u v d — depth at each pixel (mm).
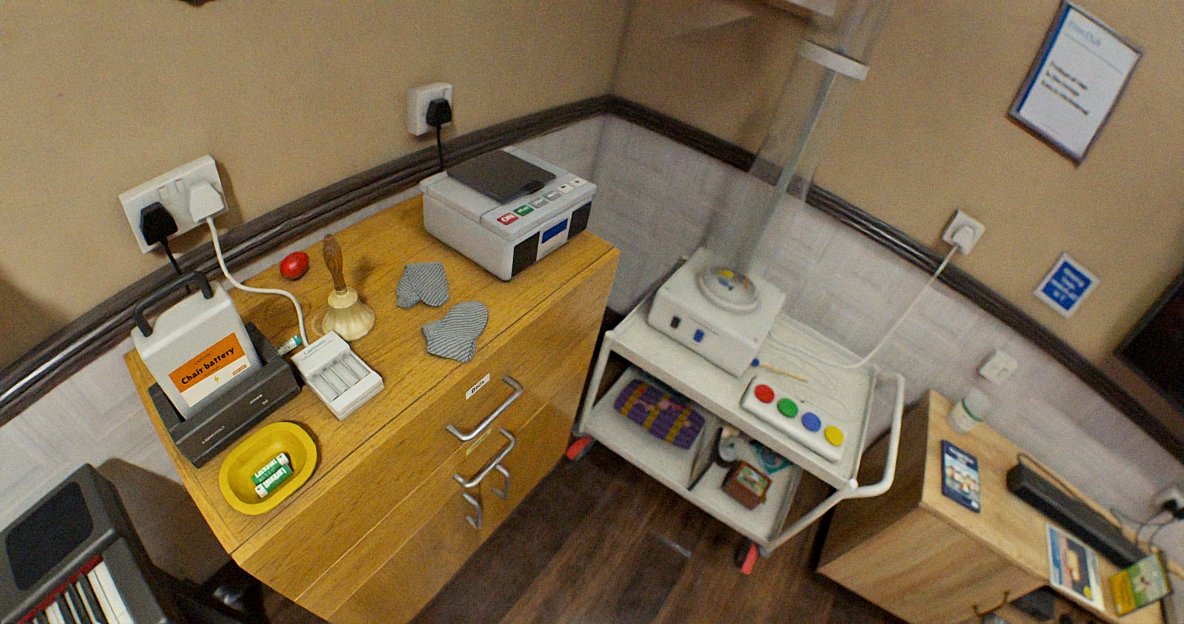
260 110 553
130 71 356
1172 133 532
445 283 732
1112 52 553
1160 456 800
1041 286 908
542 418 1041
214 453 436
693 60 1191
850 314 1316
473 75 891
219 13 417
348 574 595
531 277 792
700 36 1141
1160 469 808
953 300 1098
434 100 796
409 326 660
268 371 478
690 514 1466
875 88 962
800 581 1333
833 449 1018
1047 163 782
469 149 981
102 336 455
